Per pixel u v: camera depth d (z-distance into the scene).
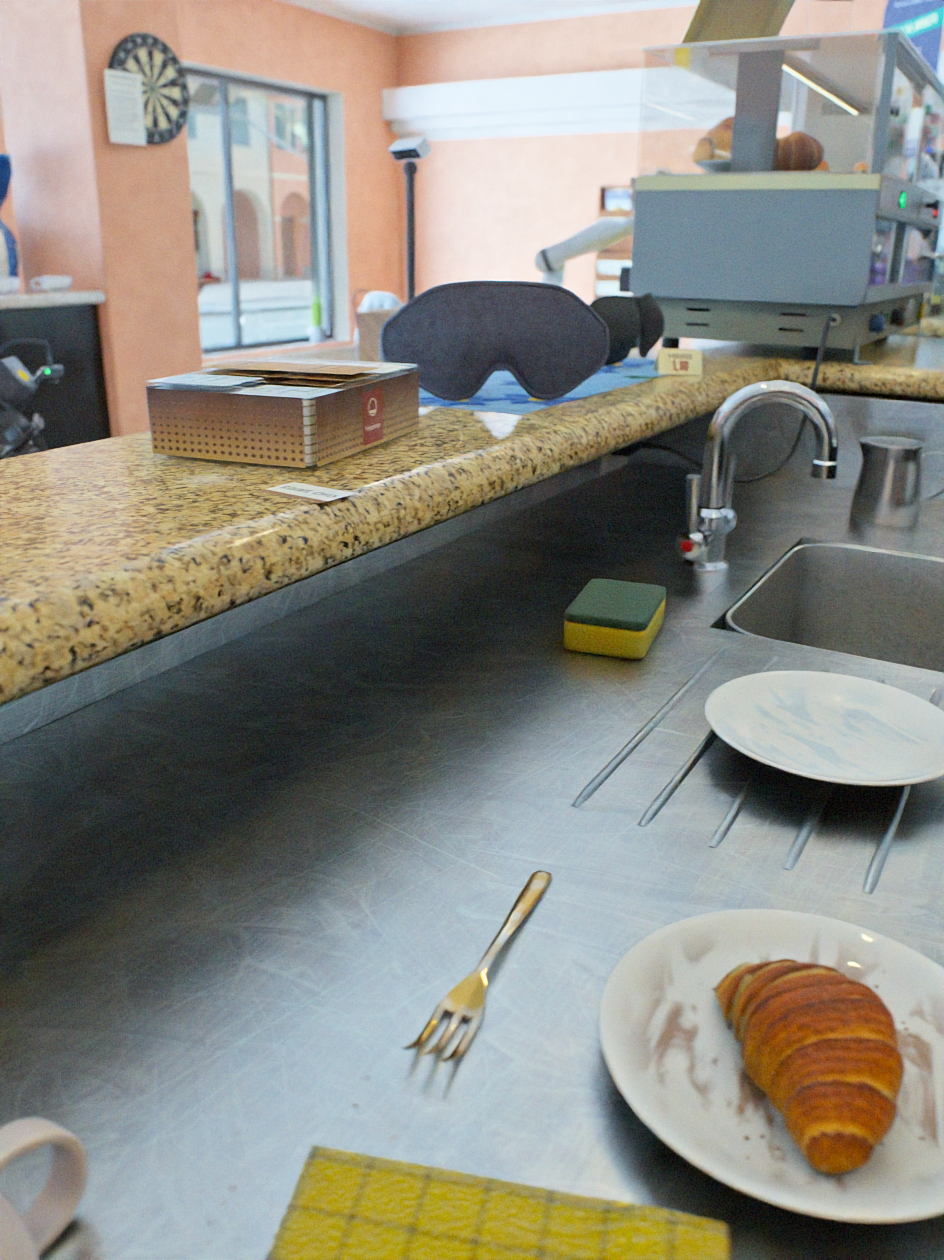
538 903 0.481
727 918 0.443
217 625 0.777
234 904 0.477
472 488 0.679
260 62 7.251
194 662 0.754
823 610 1.097
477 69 8.268
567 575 0.962
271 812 0.556
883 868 0.509
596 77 7.566
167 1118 0.358
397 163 8.898
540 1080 0.377
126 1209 0.322
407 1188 0.326
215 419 0.644
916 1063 0.376
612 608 0.781
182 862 0.509
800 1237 0.315
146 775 0.593
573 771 0.603
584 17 7.697
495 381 1.069
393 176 8.886
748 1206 0.326
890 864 0.513
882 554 1.056
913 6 4.235
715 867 0.510
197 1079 0.375
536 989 0.425
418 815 0.555
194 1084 0.373
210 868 0.505
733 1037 0.390
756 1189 0.311
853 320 1.273
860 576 1.073
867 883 0.495
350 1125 0.356
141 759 0.611
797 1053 0.344
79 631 0.416
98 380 3.353
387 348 0.925
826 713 0.659
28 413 3.145
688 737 0.646
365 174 8.546
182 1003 0.414
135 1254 0.307
